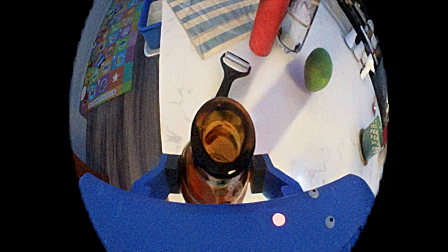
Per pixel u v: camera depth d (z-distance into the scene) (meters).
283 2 0.213
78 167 0.409
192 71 0.281
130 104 1.174
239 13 0.366
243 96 0.279
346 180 0.063
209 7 0.358
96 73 1.197
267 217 0.053
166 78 0.268
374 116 0.365
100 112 1.075
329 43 0.419
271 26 0.255
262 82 0.297
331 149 0.272
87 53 1.157
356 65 0.440
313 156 0.260
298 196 0.062
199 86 0.272
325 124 0.291
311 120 0.287
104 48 1.336
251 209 0.057
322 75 0.234
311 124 0.284
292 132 0.270
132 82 1.250
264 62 0.317
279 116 0.277
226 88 0.246
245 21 0.355
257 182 0.098
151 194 0.070
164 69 0.274
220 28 0.331
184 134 0.239
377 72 0.782
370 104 0.382
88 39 1.102
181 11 0.340
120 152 1.013
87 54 1.162
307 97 0.306
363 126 0.323
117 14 1.592
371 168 0.276
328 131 0.286
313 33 0.411
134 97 1.203
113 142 1.023
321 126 0.287
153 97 1.236
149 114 1.177
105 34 1.424
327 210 0.050
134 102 1.187
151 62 1.357
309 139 0.271
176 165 0.093
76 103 0.897
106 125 1.053
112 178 0.915
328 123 0.294
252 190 0.099
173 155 0.101
